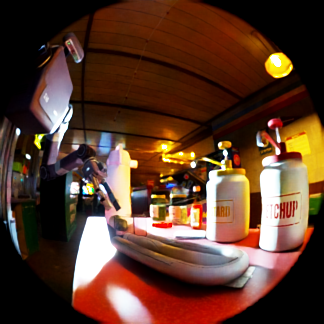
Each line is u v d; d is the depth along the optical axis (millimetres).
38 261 1205
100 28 1038
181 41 1349
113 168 737
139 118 3343
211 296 126
